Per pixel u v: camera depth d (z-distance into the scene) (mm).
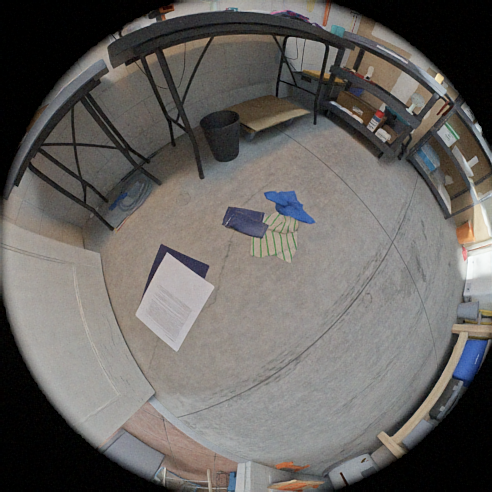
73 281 357
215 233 657
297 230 662
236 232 658
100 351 324
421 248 645
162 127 684
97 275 538
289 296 595
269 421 427
